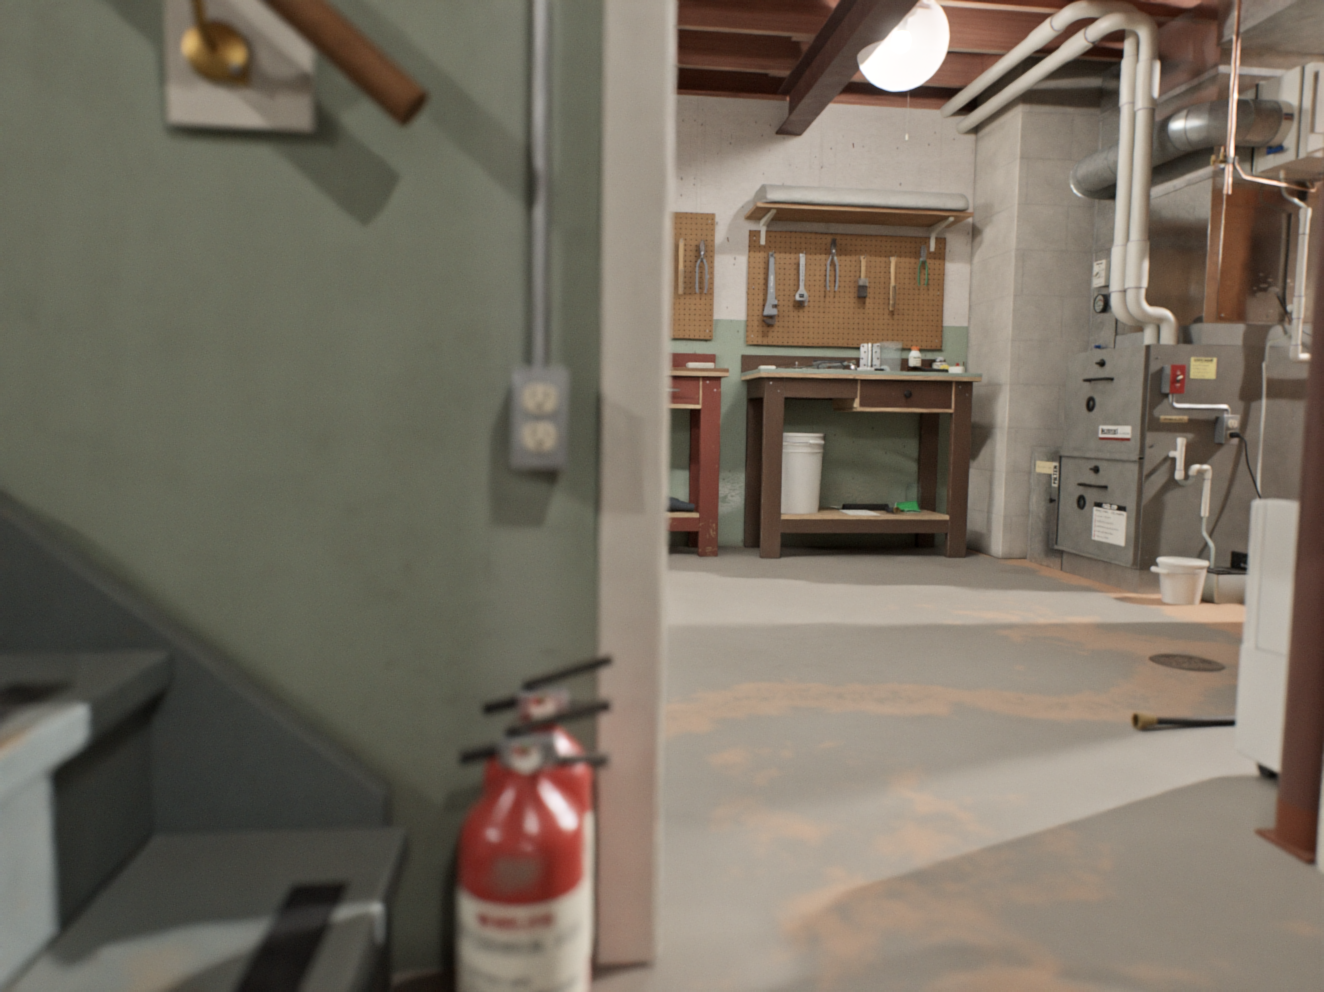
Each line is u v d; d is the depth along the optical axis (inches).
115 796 33.85
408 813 40.11
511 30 37.94
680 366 176.24
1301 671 52.73
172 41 35.98
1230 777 64.79
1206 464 135.45
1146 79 130.83
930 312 181.18
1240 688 65.40
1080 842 54.28
